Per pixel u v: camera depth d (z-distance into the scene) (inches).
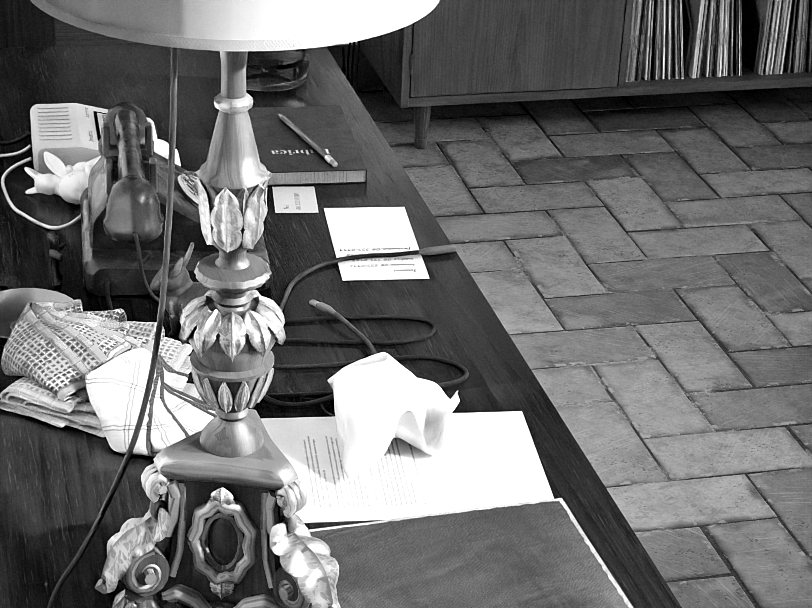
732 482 127.64
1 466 68.36
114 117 84.46
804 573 118.66
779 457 130.75
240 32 46.22
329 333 78.36
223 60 51.97
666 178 172.75
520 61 173.02
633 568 64.52
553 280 153.30
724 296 152.20
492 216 163.74
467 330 79.14
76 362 71.54
